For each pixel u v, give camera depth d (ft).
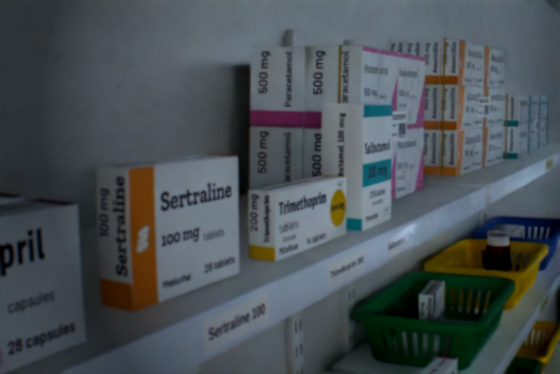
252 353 2.568
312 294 1.447
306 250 1.598
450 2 4.853
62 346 0.862
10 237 0.784
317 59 2.148
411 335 3.104
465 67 3.253
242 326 1.191
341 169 1.860
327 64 2.140
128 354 0.911
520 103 4.132
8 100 1.513
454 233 5.088
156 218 1.119
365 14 3.515
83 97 1.758
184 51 2.175
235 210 1.344
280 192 1.488
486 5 5.792
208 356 1.094
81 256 1.403
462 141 3.240
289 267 1.431
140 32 1.970
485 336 3.370
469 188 2.779
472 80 3.359
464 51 3.234
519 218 5.815
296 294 1.382
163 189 1.137
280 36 2.745
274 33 2.701
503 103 3.897
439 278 3.908
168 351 0.996
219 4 2.346
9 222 0.783
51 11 1.634
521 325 3.778
